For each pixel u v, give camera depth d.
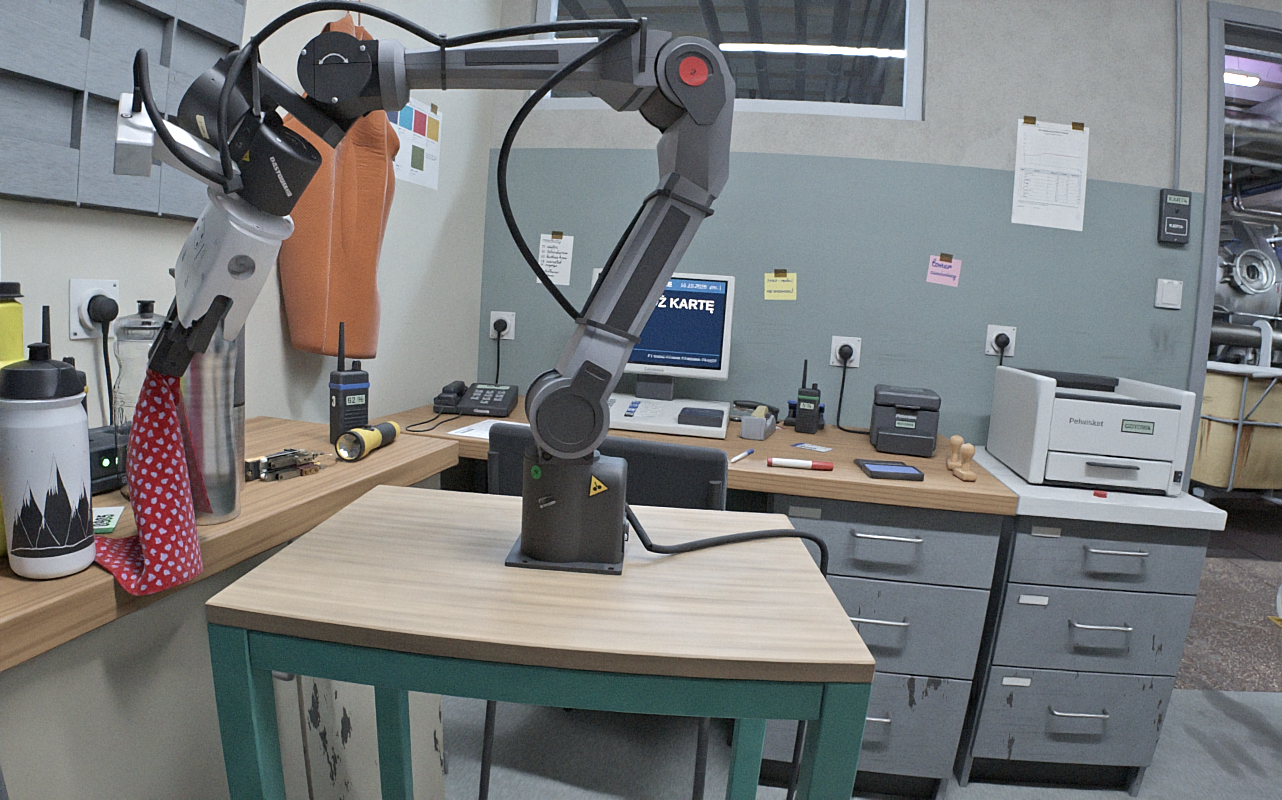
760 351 2.022
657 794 1.430
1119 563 1.325
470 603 0.478
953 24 1.806
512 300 2.157
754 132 1.956
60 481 0.472
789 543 0.656
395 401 1.733
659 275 0.553
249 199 0.483
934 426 1.623
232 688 0.436
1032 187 1.814
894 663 1.350
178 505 0.540
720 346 1.799
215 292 0.491
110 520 0.616
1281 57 3.621
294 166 0.483
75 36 0.743
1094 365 1.830
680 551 0.609
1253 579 2.795
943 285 1.897
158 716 0.573
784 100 1.974
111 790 0.513
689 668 0.428
